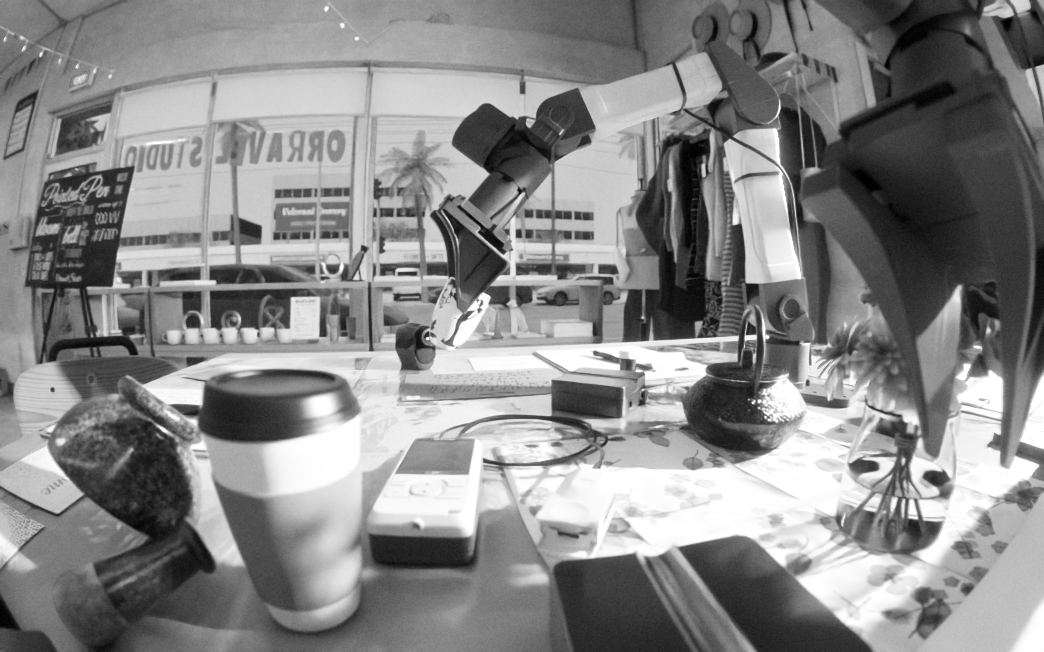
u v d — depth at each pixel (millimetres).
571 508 222
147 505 142
